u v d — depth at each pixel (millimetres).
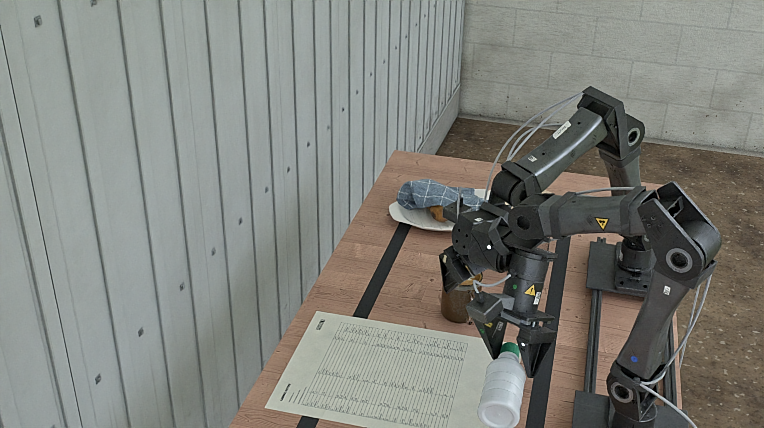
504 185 1521
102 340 1524
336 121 2598
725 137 4281
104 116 1421
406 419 1471
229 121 1888
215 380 2037
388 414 1481
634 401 1323
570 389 1547
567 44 4293
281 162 2230
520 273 1376
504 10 4305
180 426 1873
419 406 1500
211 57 1745
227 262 1987
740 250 3442
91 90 1374
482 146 4268
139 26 1480
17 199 1237
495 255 1402
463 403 1509
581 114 1566
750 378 2753
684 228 1200
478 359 1616
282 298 2379
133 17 1458
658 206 1171
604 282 1806
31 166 1260
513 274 1374
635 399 1321
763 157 4214
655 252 1201
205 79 1748
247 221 2074
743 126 4230
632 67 4253
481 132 4418
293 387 1538
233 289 2037
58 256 1358
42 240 1300
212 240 1900
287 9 2108
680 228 1168
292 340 1657
